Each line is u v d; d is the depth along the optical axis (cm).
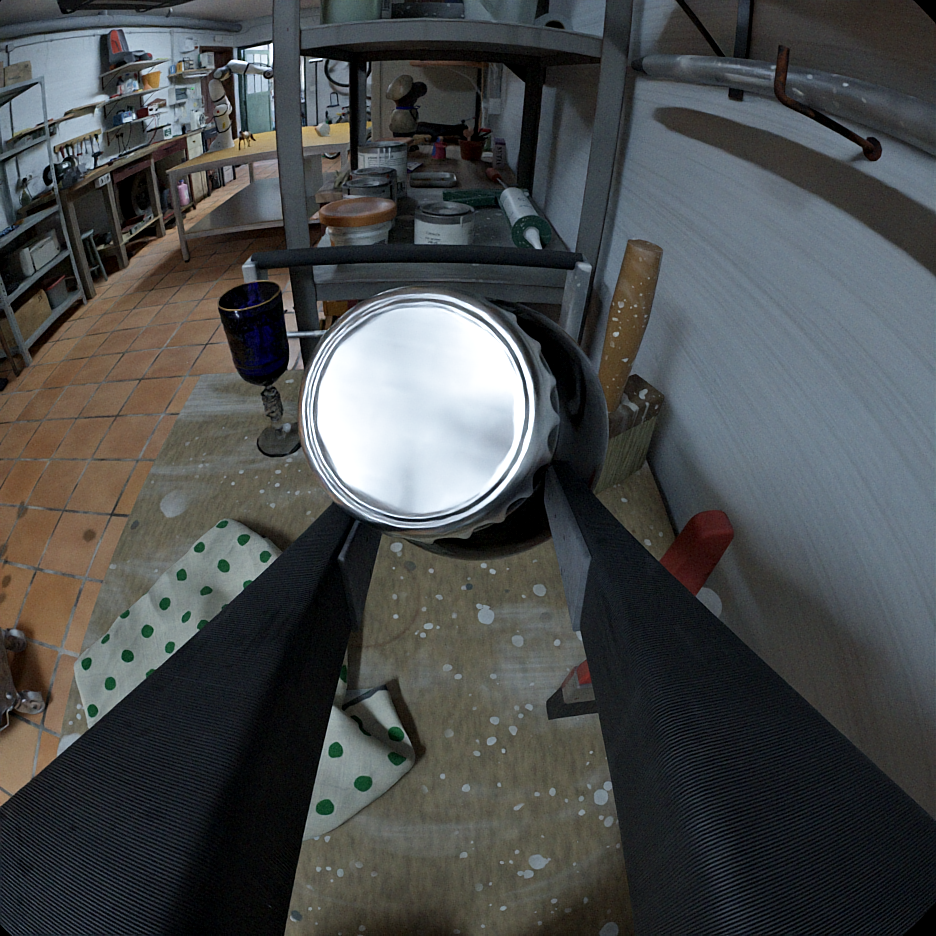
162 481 41.1
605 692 5.2
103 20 171.5
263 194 332.8
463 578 36.0
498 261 51.1
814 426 23.8
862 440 19.5
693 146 33.5
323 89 510.0
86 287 249.4
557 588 35.6
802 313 24.0
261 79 537.4
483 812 23.8
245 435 46.0
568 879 20.3
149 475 41.5
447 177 106.9
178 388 181.5
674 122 35.7
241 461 43.5
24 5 74.7
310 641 5.1
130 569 34.0
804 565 24.3
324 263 50.4
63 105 194.1
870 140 13.7
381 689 28.5
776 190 24.0
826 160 18.1
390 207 60.9
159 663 28.1
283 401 50.0
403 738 26.6
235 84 482.0
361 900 19.0
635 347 31.2
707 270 35.4
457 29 35.8
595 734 27.5
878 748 14.3
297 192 49.0
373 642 31.9
